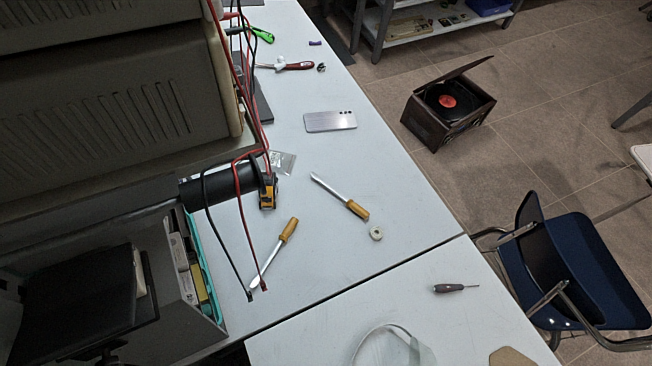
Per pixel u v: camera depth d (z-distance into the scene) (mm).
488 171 1929
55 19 222
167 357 633
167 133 326
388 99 2189
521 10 2891
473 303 808
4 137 258
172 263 443
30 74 236
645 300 1583
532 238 928
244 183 314
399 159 1027
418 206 942
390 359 731
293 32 1330
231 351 926
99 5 226
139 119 301
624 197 1897
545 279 902
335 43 2457
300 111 1105
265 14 1382
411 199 953
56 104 257
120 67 256
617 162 2035
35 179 304
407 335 759
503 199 1833
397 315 781
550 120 2189
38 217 320
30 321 336
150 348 534
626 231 1778
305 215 903
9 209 320
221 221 876
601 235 1755
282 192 936
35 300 352
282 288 796
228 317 753
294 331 747
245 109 401
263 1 1425
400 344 748
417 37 2326
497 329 780
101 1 226
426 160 1940
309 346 733
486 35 2654
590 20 2883
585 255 1183
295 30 1338
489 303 811
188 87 296
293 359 718
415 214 928
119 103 278
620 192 1914
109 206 352
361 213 894
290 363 713
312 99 1138
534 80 2397
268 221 886
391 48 2480
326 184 942
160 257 446
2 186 292
